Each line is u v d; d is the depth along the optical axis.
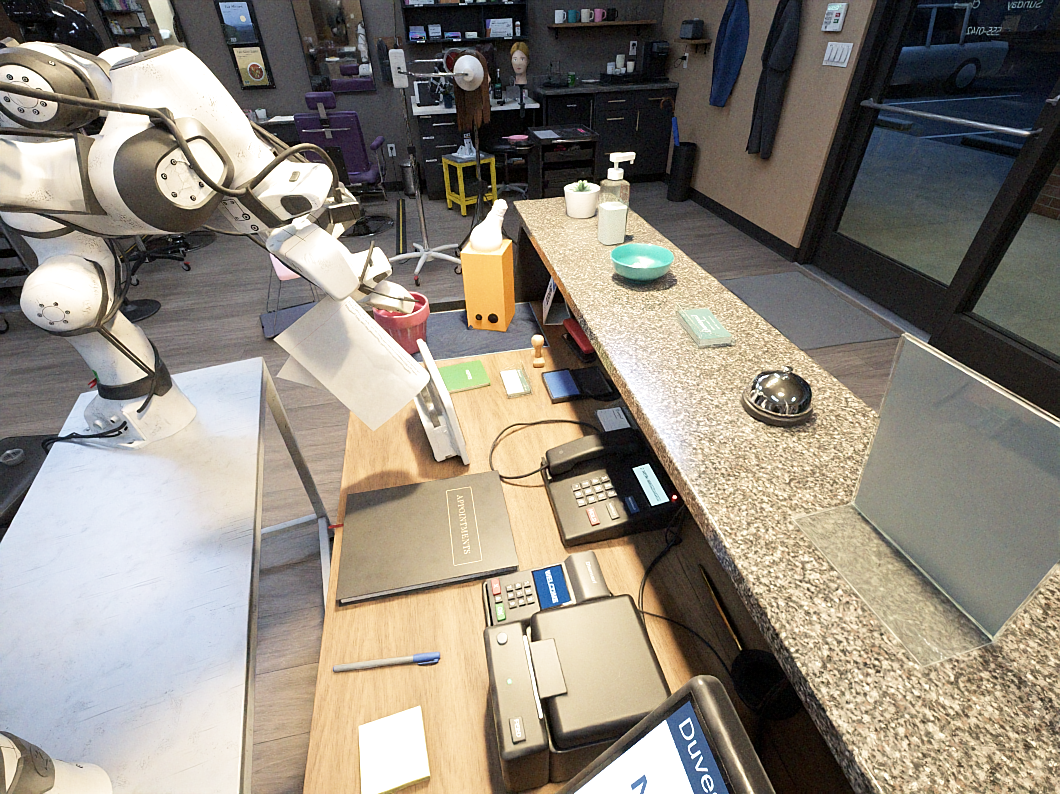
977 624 0.419
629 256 1.003
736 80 3.895
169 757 0.609
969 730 0.359
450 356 1.304
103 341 0.935
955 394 0.360
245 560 0.829
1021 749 0.349
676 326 0.824
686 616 0.731
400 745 0.601
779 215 3.634
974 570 0.399
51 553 0.851
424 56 4.659
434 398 0.968
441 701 0.650
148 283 3.589
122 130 0.448
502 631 0.596
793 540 0.490
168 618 0.752
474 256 1.278
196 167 0.468
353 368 0.776
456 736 0.618
